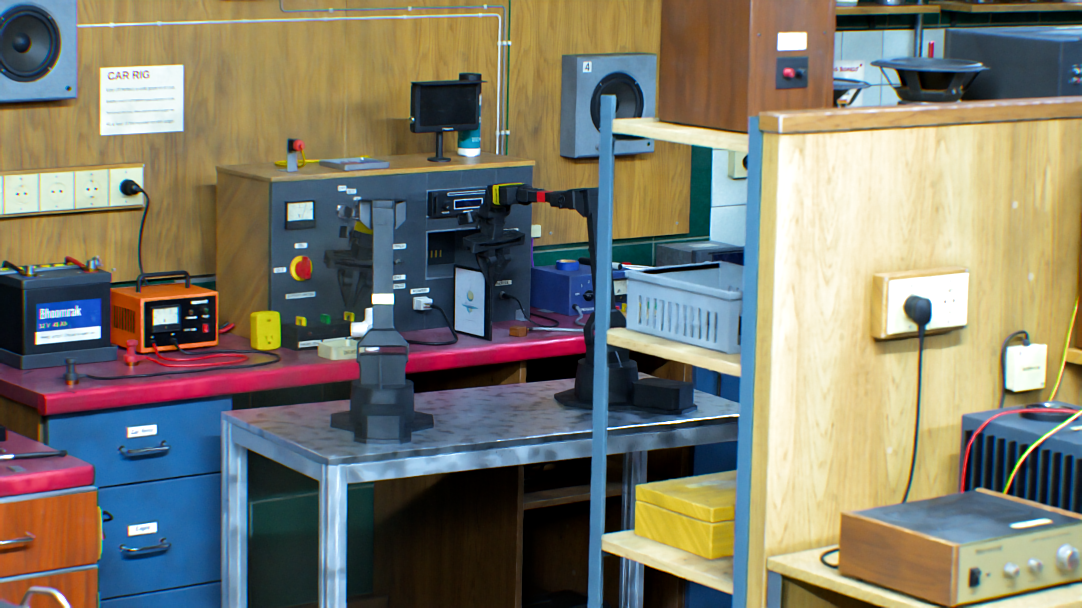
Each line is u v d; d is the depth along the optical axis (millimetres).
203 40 6304
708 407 5799
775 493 4329
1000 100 4549
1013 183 4548
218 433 5785
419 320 6316
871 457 4444
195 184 6349
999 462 4389
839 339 4362
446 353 6068
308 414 194
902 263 4421
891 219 4392
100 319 5848
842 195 4320
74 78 6044
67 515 5091
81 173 6128
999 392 4601
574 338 6279
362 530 6799
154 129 6262
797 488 4355
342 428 5499
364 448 5336
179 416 5722
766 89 4407
